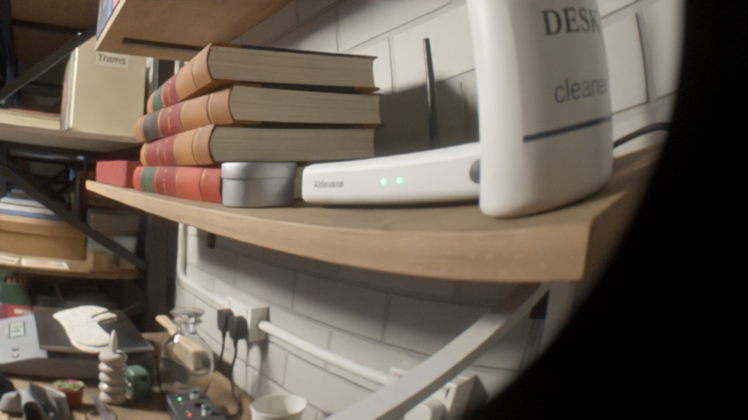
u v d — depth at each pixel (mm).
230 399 608
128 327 856
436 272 132
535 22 137
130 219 1432
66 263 1271
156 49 1191
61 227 1364
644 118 201
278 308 681
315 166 336
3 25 2068
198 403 550
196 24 995
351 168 293
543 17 136
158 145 629
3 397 486
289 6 864
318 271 610
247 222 290
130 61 1581
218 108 460
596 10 135
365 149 481
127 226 1421
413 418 263
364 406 116
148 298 1145
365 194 271
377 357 421
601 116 116
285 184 372
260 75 471
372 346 439
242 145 448
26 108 4520
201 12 925
